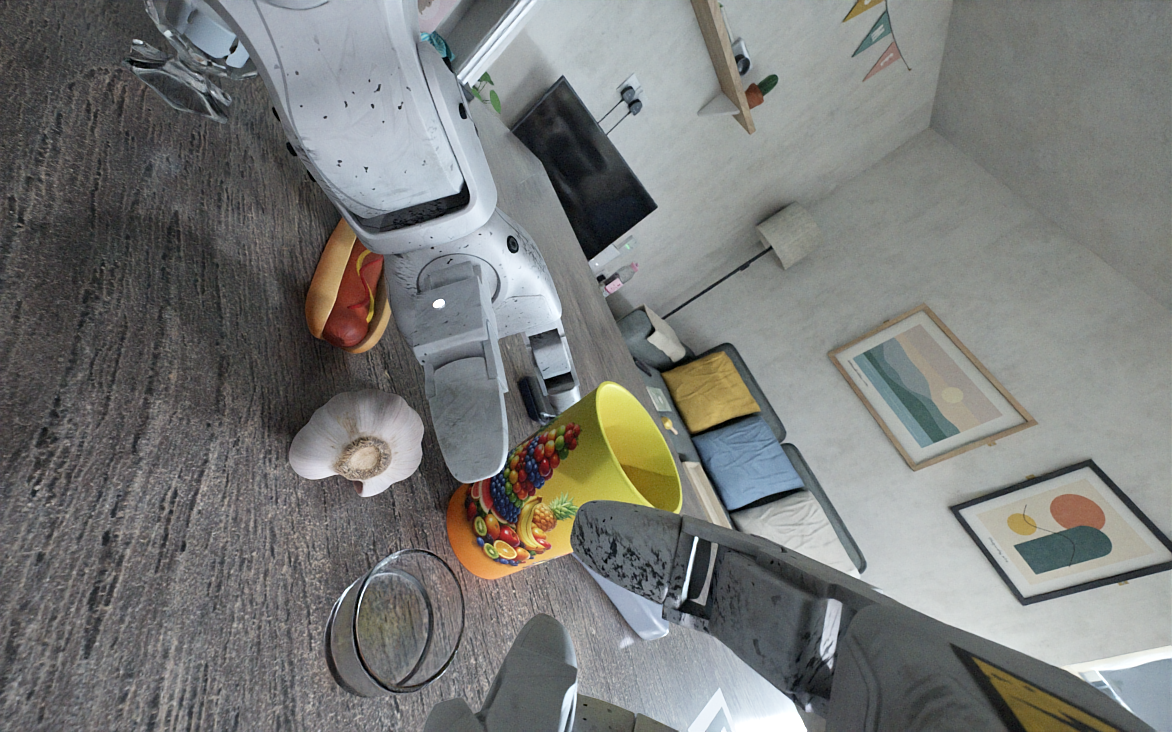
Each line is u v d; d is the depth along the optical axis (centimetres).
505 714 6.3
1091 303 183.5
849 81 191.9
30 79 19.5
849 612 9.1
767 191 237.2
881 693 5.5
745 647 9.2
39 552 12.6
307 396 22.1
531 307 21.5
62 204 17.9
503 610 24.8
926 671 5.3
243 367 20.3
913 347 214.1
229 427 18.4
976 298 205.9
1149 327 172.5
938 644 5.9
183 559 15.0
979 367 197.0
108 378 16.0
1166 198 145.7
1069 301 187.5
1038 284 194.6
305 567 17.9
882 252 233.7
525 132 143.2
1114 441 170.2
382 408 19.3
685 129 184.4
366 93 11.7
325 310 22.7
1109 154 154.4
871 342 225.0
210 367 19.1
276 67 11.3
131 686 12.7
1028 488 179.5
